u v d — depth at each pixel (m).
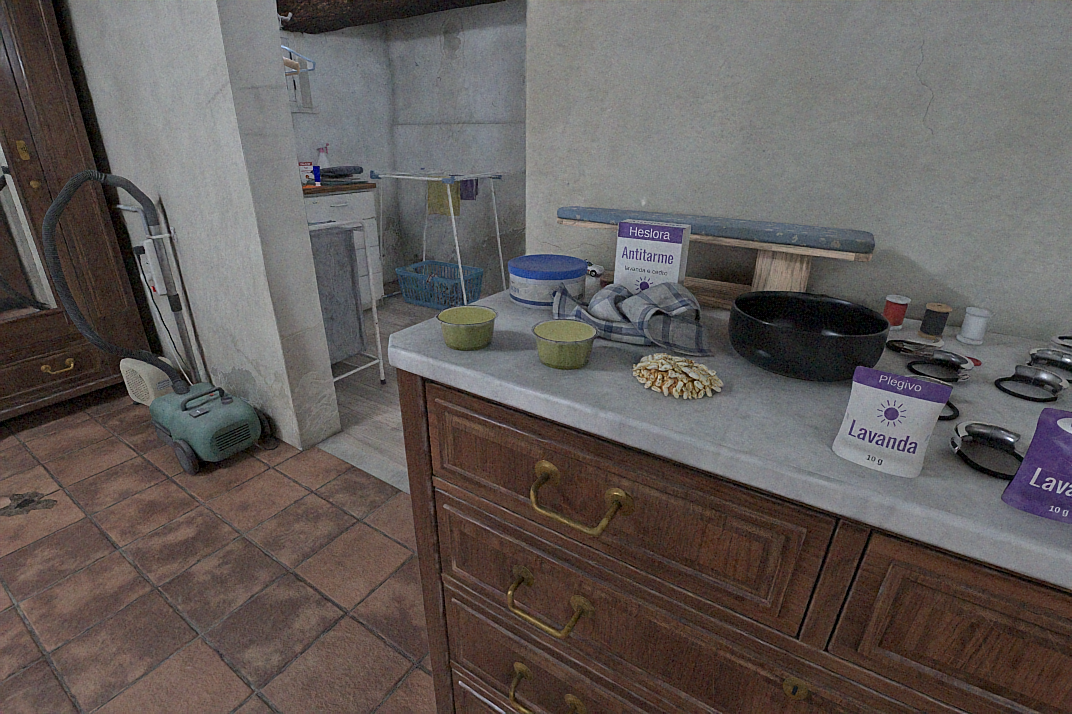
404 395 0.630
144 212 1.840
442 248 4.023
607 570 0.547
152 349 2.483
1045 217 0.604
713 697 0.518
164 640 1.170
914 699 0.401
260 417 1.919
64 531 1.488
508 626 0.688
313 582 1.348
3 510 1.561
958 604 0.356
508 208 3.555
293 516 1.586
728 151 0.783
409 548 1.478
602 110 0.867
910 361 0.559
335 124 3.476
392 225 4.125
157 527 1.523
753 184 0.779
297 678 1.099
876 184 0.692
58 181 1.899
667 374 0.481
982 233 0.644
